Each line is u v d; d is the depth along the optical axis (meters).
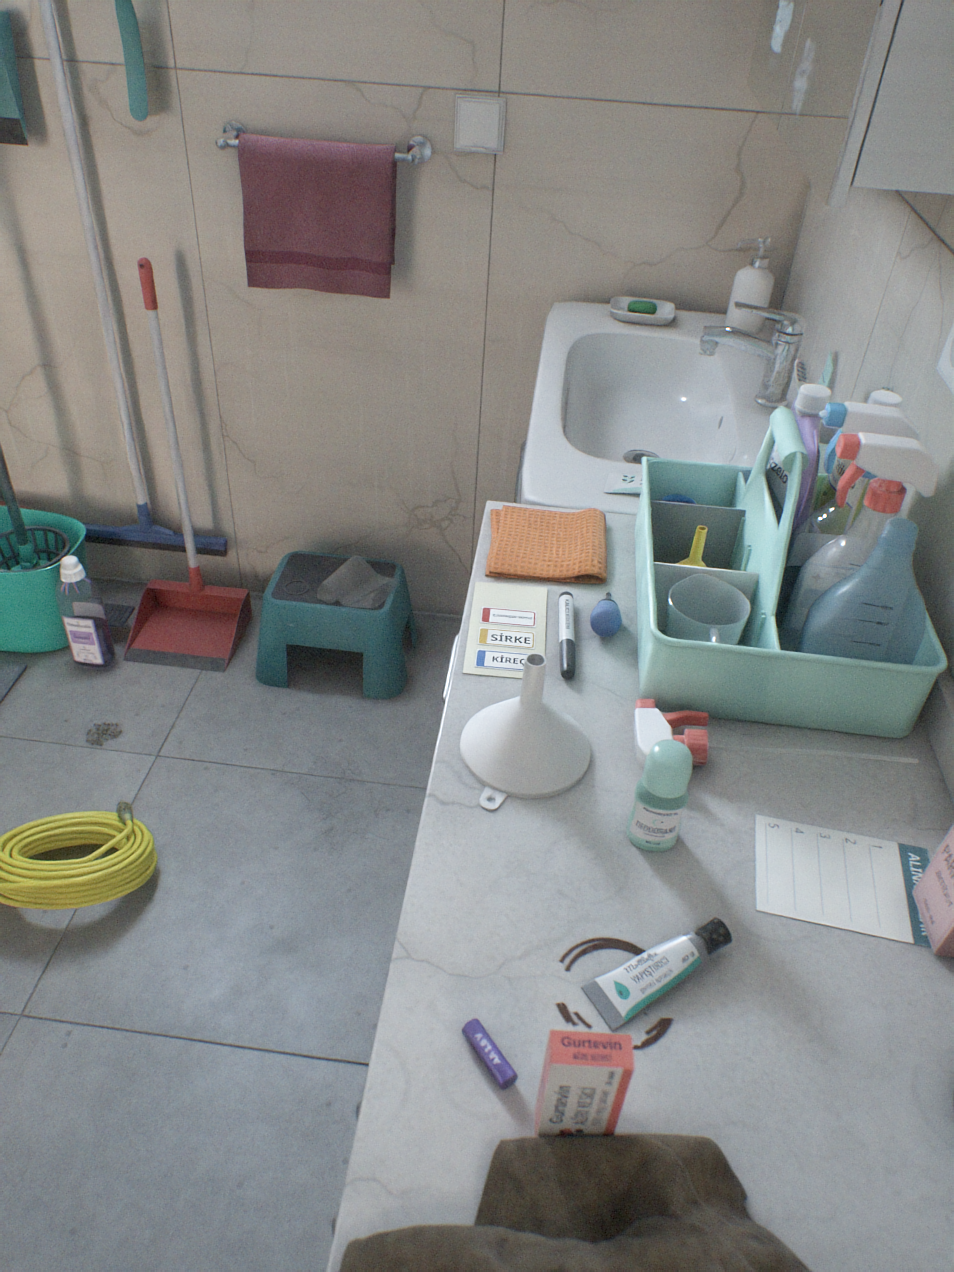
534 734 0.857
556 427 1.441
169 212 1.921
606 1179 0.581
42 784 1.964
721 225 1.811
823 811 0.861
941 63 0.918
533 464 1.346
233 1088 1.495
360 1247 0.559
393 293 1.968
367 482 2.256
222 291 2.009
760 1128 0.638
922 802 0.875
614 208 1.815
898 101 0.941
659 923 0.760
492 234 1.872
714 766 0.899
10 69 1.735
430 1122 0.631
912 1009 0.711
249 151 1.741
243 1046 1.550
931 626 0.927
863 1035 0.693
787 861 0.813
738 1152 0.625
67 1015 1.577
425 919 0.753
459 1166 0.610
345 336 2.038
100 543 2.397
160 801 1.943
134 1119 1.452
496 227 1.862
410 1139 0.622
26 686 2.192
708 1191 0.583
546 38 1.658
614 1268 0.519
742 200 1.780
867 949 0.750
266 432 2.205
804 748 0.924
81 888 1.653
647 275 1.884
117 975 1.637
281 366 2.099
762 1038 0.688
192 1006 1.599
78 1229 1.333
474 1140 0.623
